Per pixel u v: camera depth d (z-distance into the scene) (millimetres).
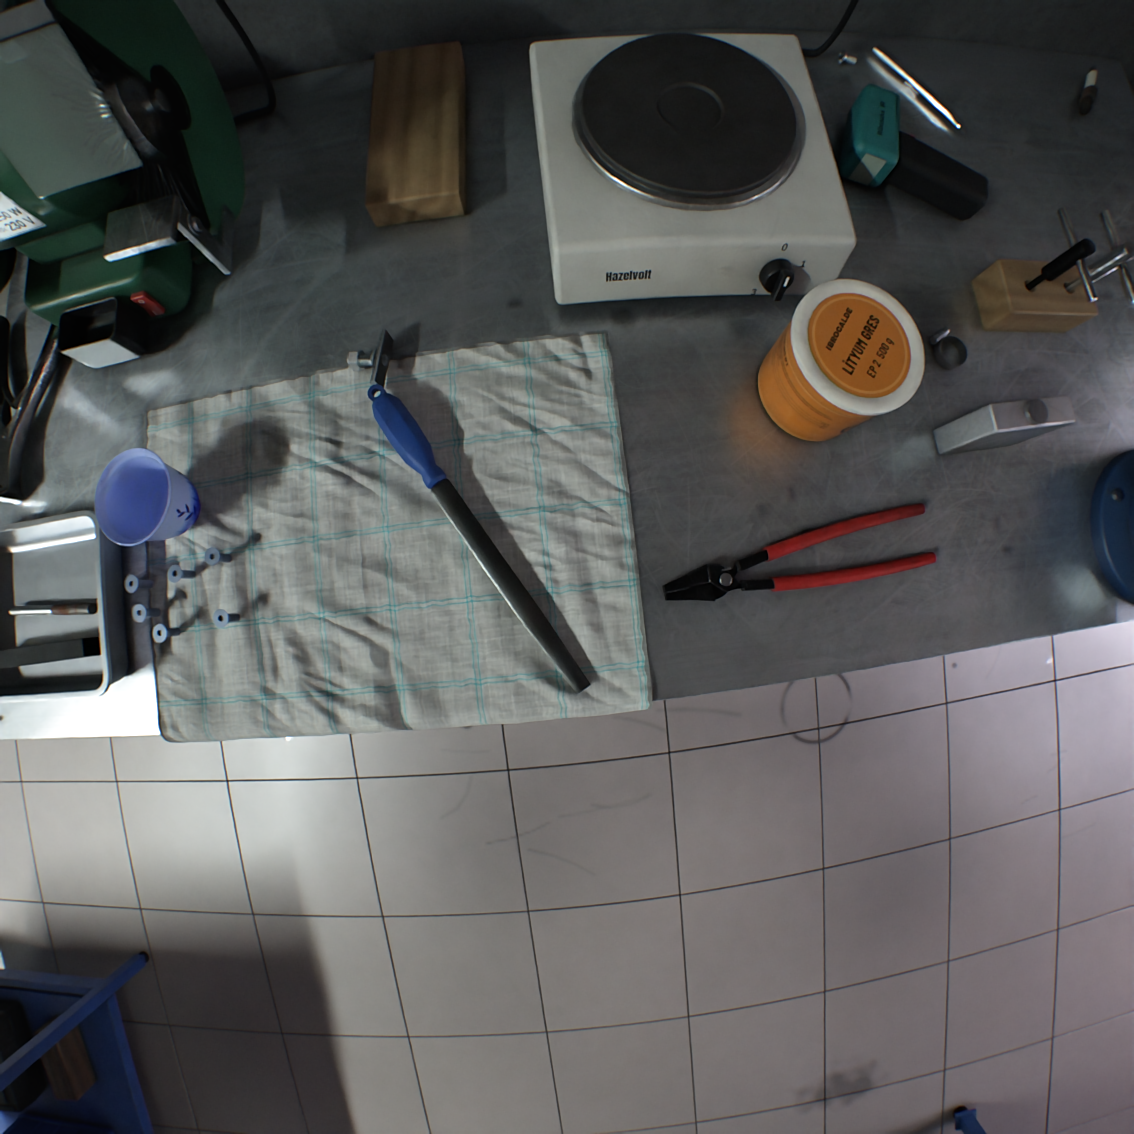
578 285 352
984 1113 1215
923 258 391
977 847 1252
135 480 346
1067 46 401
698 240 320
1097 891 1246
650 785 1260
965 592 379
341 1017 1229
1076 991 1232
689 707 1268
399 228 390
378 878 1247
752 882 1251
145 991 1226
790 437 383
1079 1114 1212
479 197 391
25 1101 979
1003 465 384
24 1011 1055
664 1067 1225
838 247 325
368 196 360
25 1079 998
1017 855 1251
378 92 365
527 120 395
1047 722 1267
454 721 373
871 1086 1221
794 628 378
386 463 381
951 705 1269
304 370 385
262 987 1230
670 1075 1224
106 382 385
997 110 399
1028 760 1263
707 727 1267
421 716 370
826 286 300
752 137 310
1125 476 368
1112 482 370
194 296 388
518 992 1235
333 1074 1220
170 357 385
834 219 319
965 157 396
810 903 1247
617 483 380
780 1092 1221
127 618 376
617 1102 1220
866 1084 1222
